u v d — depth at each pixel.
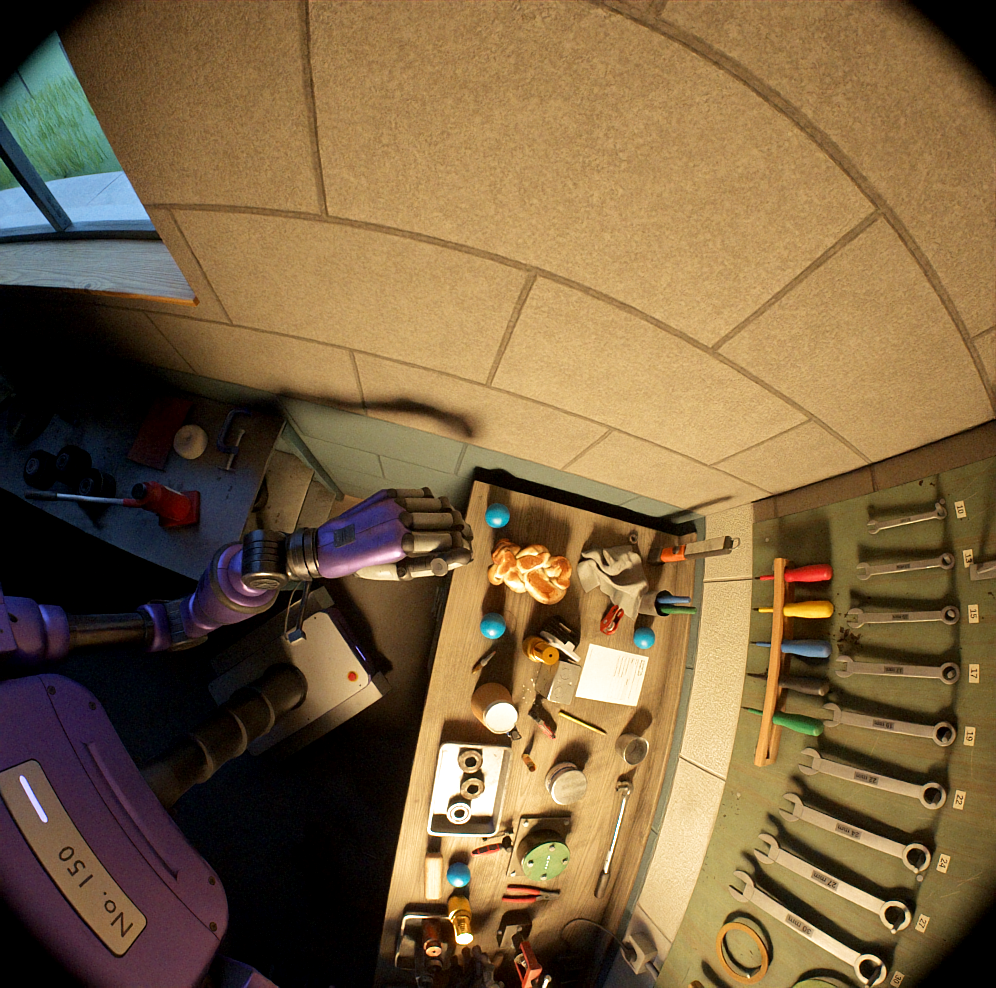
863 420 0.376
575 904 0.628
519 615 0.828
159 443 0.710
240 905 0.889
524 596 0.844
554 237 0.289
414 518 0.517
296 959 0.841
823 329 0.279
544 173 0.227
